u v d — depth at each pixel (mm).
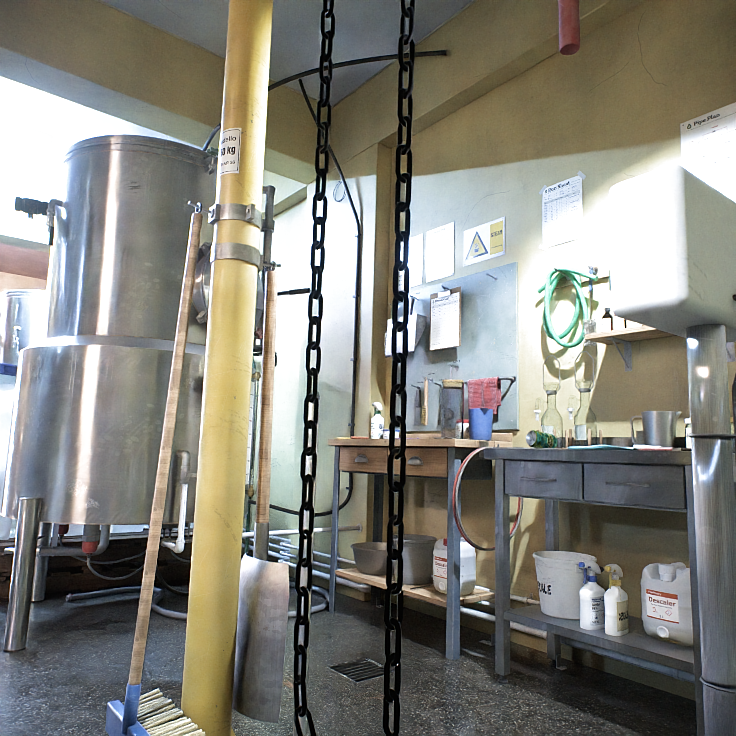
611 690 2200
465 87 3228
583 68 2794
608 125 2657
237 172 1497
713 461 634
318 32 3527
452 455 2599
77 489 2516
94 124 4610
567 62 2869
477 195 3235
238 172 1497
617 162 2603
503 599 2265
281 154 3998
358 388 3674
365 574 3069
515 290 2941
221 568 1369
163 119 3619
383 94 3811
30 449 2607
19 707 1905
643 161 2509
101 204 2788
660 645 1887
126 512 2530
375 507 3417
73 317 2737
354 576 3033
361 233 3831
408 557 2856
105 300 2717
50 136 4793
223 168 1509
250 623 1404
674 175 602
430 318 3330
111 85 3330
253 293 1495
